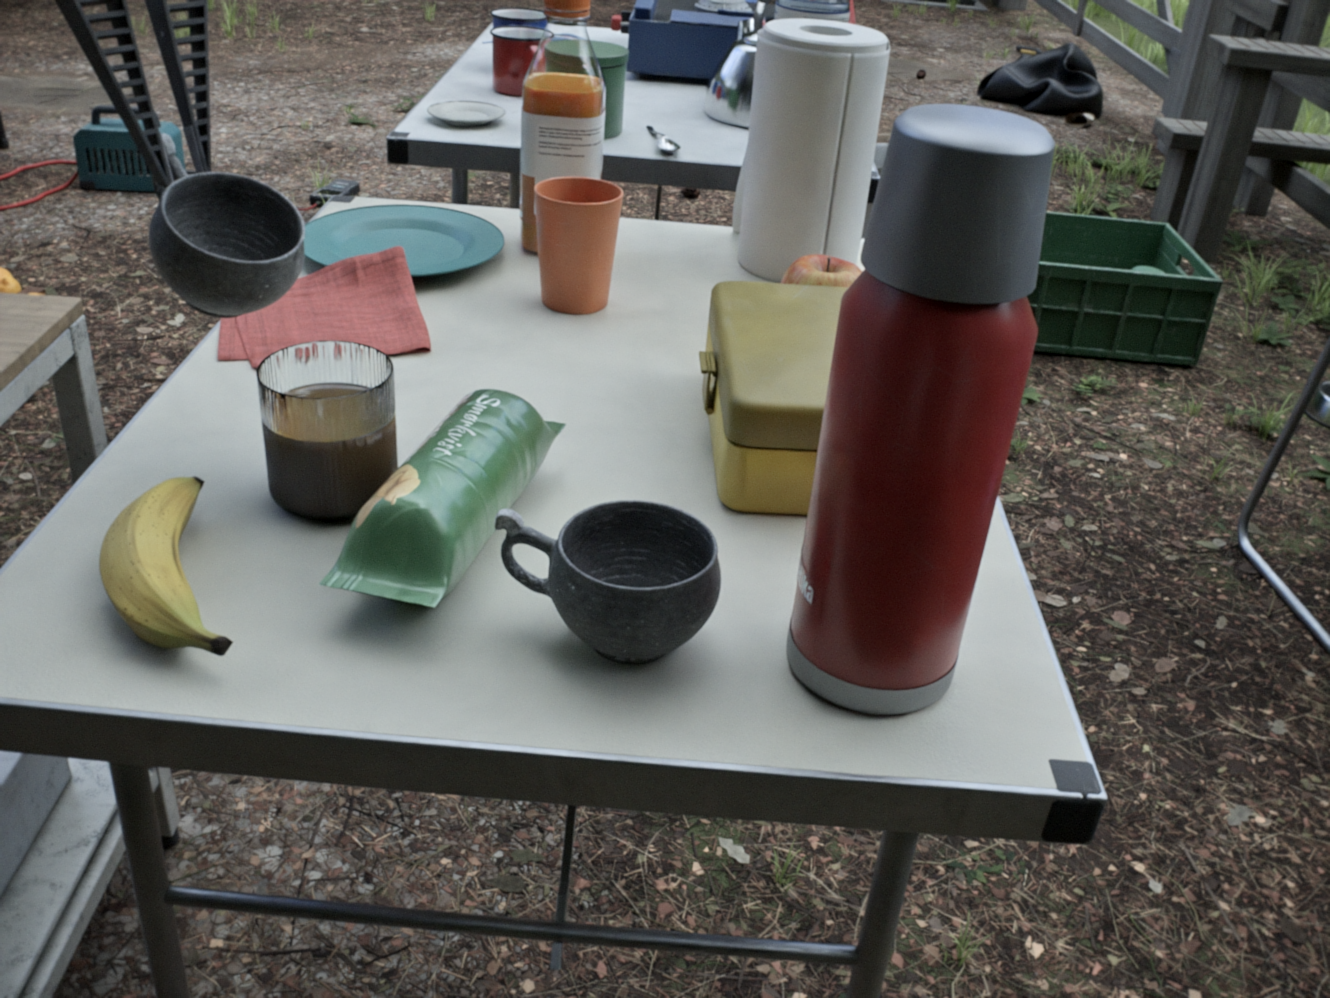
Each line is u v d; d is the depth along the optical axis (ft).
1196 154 11.701
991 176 1.604
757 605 2.303
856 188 3.628
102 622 2.113
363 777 1.966
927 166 1.626
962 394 1.735
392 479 2.201
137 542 2.116
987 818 1.957
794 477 2.527
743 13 5.983
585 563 2.216
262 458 2.628
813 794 1.944
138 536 2.133
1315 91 11.308
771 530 2.532
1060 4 20.578
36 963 3.604
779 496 2.550
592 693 2.054
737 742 1.977
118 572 2.069
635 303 3.517
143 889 2.385
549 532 2.464
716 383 2.744
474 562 2.355
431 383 2.990
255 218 2.527
